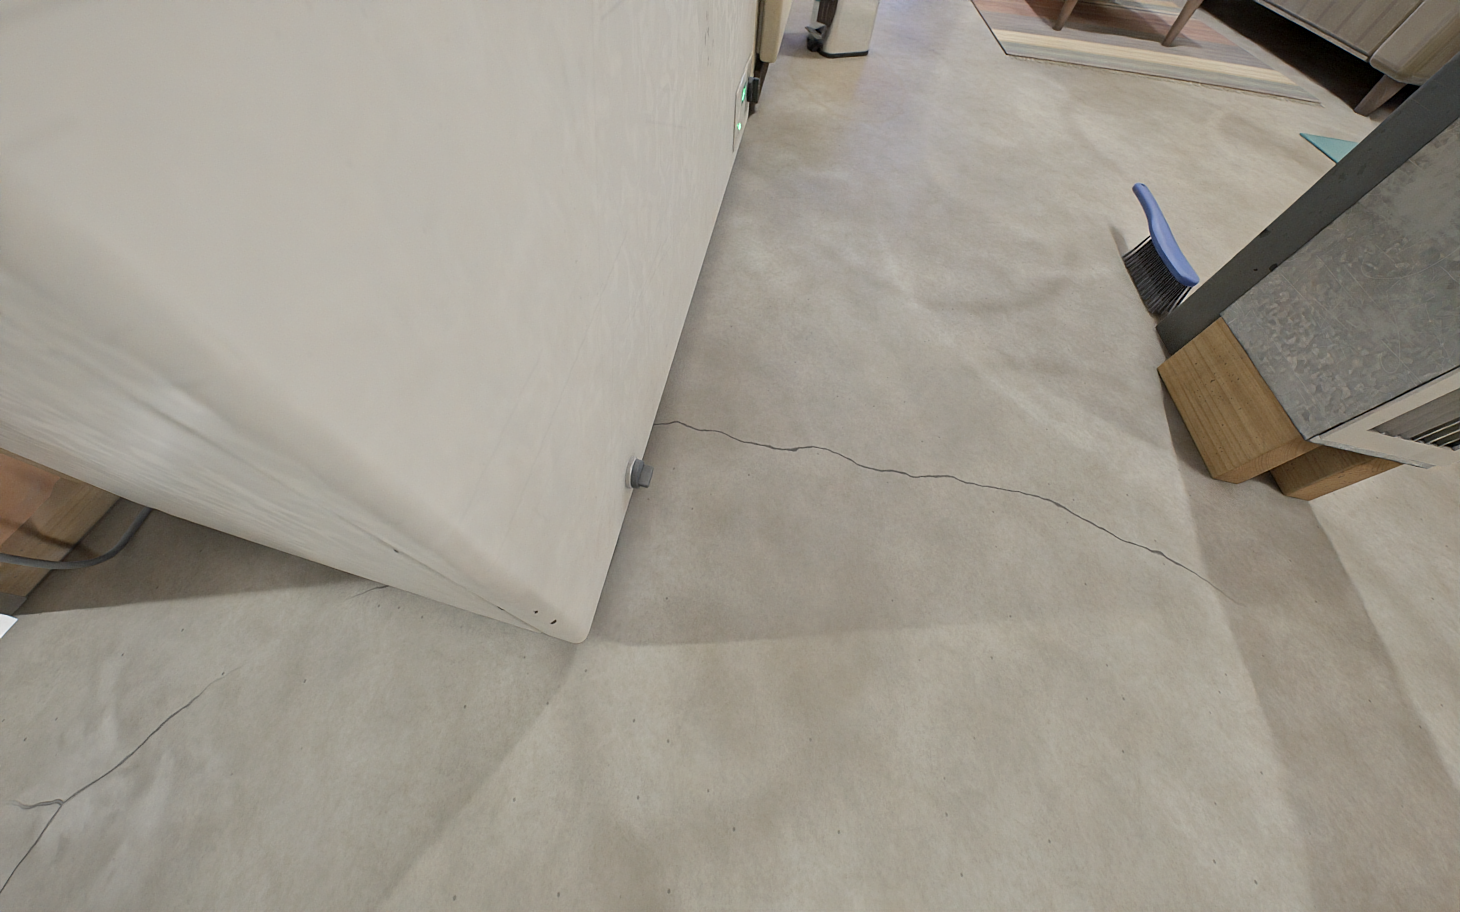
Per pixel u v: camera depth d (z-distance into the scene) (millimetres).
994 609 433
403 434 137
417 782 350
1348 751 371
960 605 435
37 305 68
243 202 85
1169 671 405
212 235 81
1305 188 949
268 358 95
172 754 355
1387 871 327
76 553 444
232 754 356
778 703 386
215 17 76
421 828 335
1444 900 317
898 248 765
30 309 71
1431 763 366
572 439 271
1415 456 405
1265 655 413
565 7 186
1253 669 407
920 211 834
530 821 339
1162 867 329
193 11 73
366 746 362
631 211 311
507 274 177
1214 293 584
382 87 110
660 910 314
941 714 384
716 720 378
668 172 390
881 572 452
